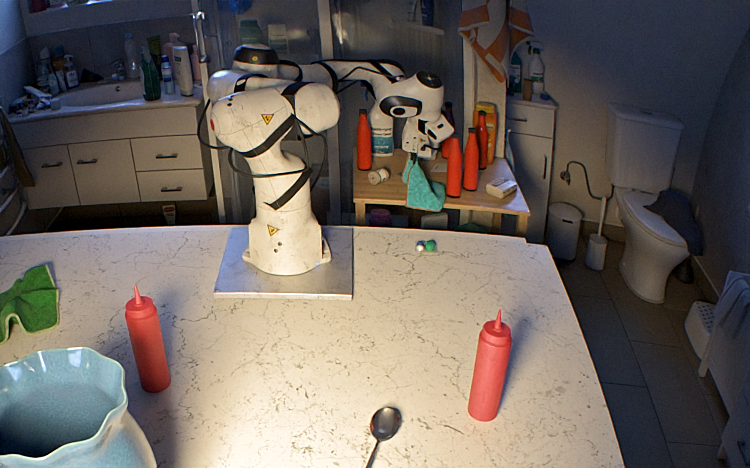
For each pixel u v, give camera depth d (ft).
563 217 9.403
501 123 6.682
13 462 2.525
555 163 9.735
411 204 6.262
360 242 5.090
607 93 8.505
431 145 5.832
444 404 3.851
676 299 9.143
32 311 4.845
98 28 9.611
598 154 9.345
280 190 4.383
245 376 4.195
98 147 9.666
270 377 4.164
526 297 4.454
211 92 4.632
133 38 9.684
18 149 9.335
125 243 5.452
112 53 9.927
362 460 3.648
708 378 7.891
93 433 3.284
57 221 11.940
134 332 3.885
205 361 4.332
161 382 4.144
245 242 5.156
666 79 8.004
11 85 9.626
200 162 9.604
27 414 3.075
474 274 4.683
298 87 3.981
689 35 7.497
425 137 5.645
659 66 7.902
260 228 4.692
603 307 9.117
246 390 4.112
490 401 3.610
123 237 5.524
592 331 8.769
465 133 7.047
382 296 4.595
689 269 9.291
